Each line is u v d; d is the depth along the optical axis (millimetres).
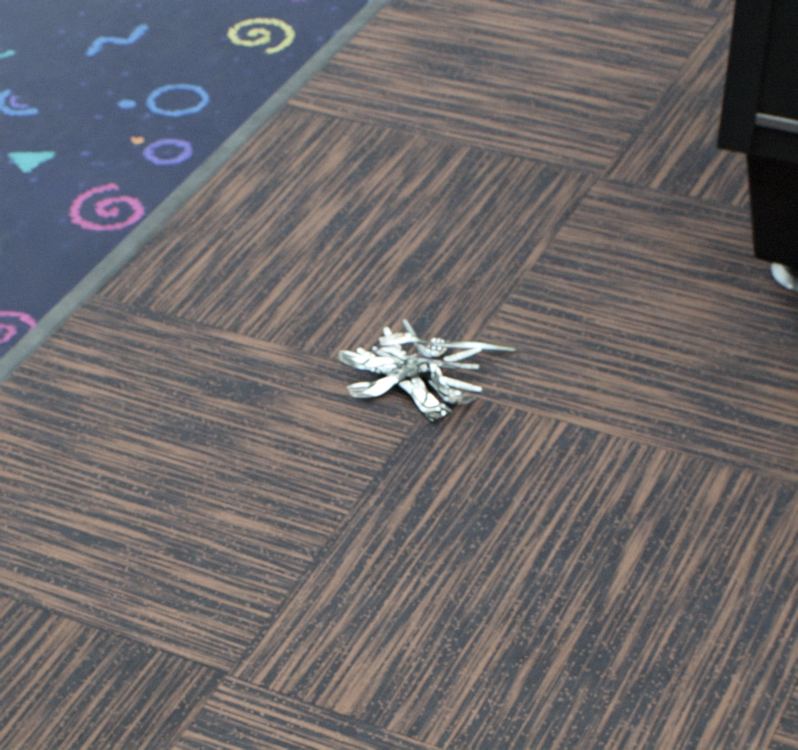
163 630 2194
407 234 2779
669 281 2662
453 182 2878
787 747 2021
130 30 3288
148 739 2071
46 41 3272
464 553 2268
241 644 2172
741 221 2765
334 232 2792
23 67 3207
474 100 3058
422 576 2241
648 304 2624
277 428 2459
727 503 2312
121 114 3075
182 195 2880
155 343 2608
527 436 2424
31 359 2594
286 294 2680
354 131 3003
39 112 3092
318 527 2314
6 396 2535
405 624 2184
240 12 3319
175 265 2747
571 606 2193
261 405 2496
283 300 2670
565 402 2472
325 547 2286
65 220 2849
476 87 3088
